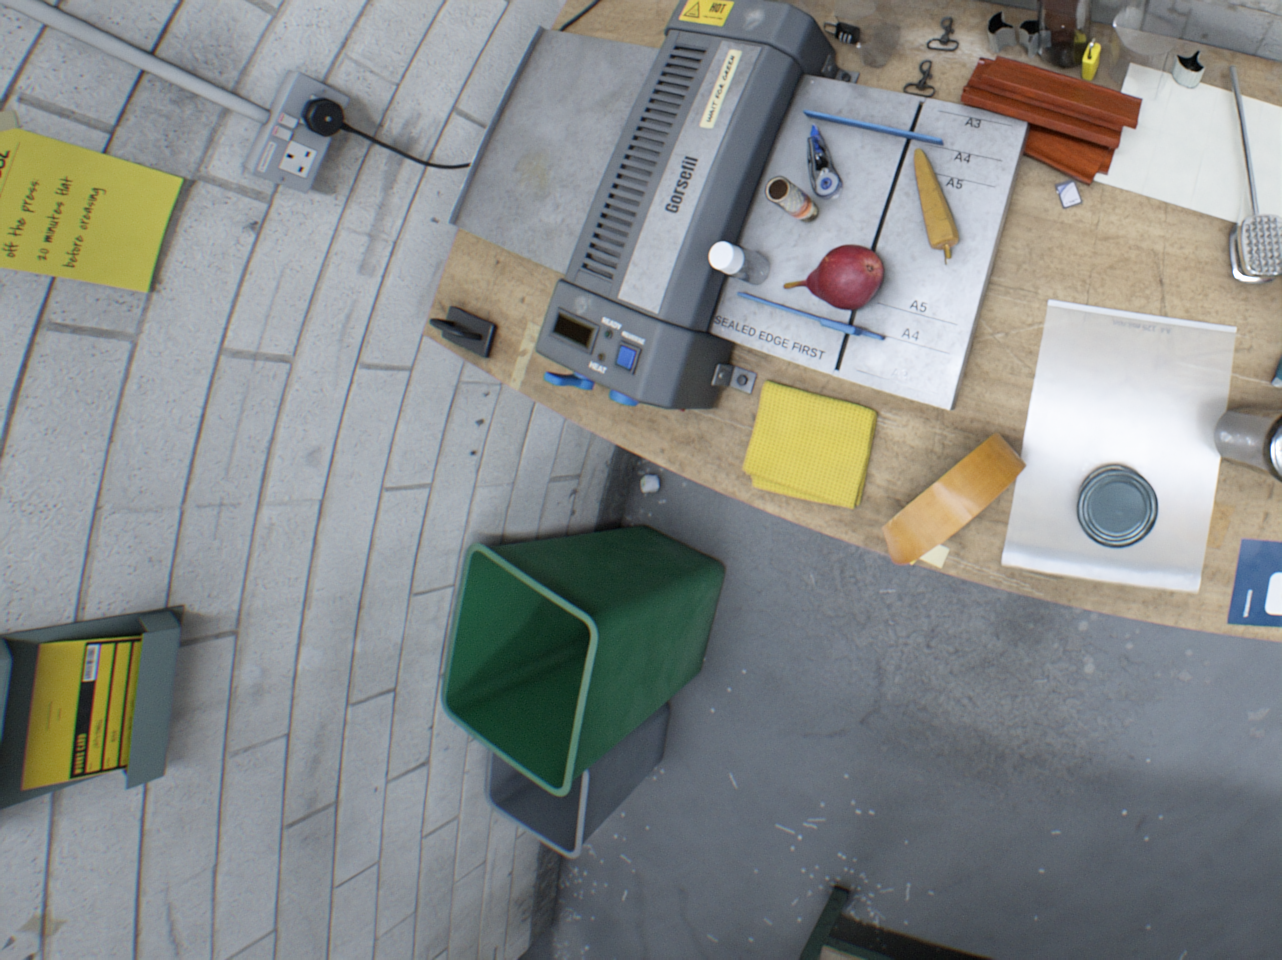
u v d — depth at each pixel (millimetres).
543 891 904
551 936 890
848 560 1336
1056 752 1158
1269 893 978
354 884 454
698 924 955
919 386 607
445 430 829
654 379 555
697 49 679
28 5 203
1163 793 1106
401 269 729
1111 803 1104
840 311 635
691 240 602
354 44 597
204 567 384
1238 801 1084
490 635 867
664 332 568
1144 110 763
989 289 700
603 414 661
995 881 1032
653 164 642
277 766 407
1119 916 982
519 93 754
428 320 707
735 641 1263
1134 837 1066
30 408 220
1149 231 714
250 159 465
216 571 399
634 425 657
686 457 643
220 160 434
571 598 854
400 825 582
